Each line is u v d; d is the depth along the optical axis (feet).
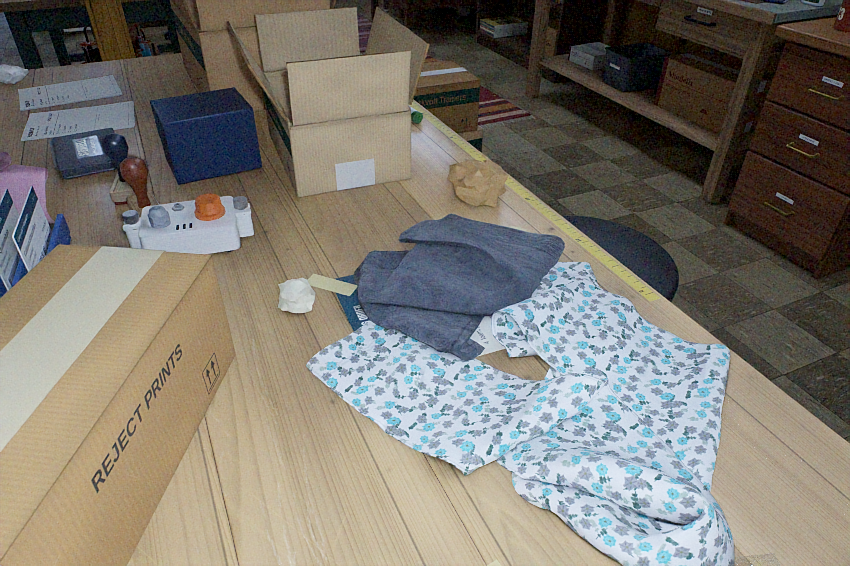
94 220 2.232
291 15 2.617
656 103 9.443
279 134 2.479
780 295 6.770
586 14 11.838
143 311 1.292
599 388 1.437
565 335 1.671
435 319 1.726
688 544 1.090
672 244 7.595
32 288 1.354
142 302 1.316
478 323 1.752
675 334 1.746
